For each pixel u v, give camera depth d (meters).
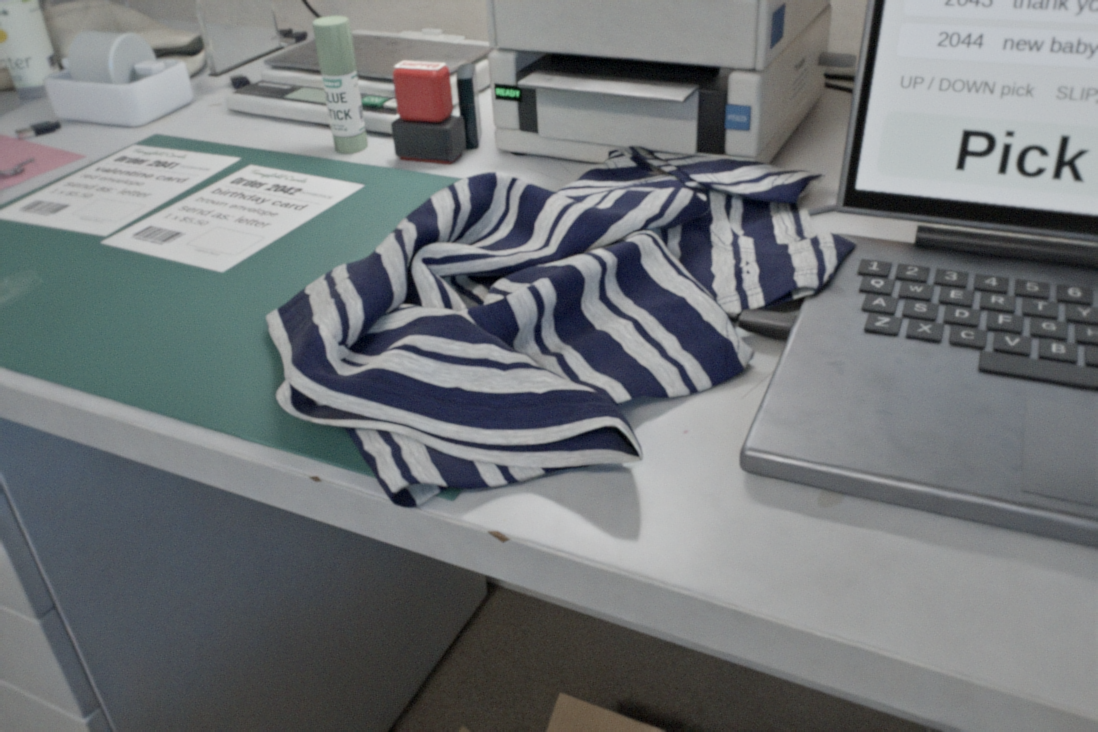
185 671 0.840
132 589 0.765
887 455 0.397
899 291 0.502
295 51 0.887
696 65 0.662
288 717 0.993
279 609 0.942
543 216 0.559
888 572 0.364
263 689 0.945
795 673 0.357
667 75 0.668
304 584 0.971
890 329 0.472
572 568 0.382
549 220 0.556
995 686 0.320
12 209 0.693
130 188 0.714
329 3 1.047
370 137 0.783
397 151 0.731
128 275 0.597
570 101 0.681
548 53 0.728
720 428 0.442
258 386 0.487
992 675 0.323
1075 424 0.406
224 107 0.867
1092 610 0.344
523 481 0.419
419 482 0.398
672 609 0.369
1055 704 0.313
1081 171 0.508
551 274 0.495
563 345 0.495
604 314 0.508
